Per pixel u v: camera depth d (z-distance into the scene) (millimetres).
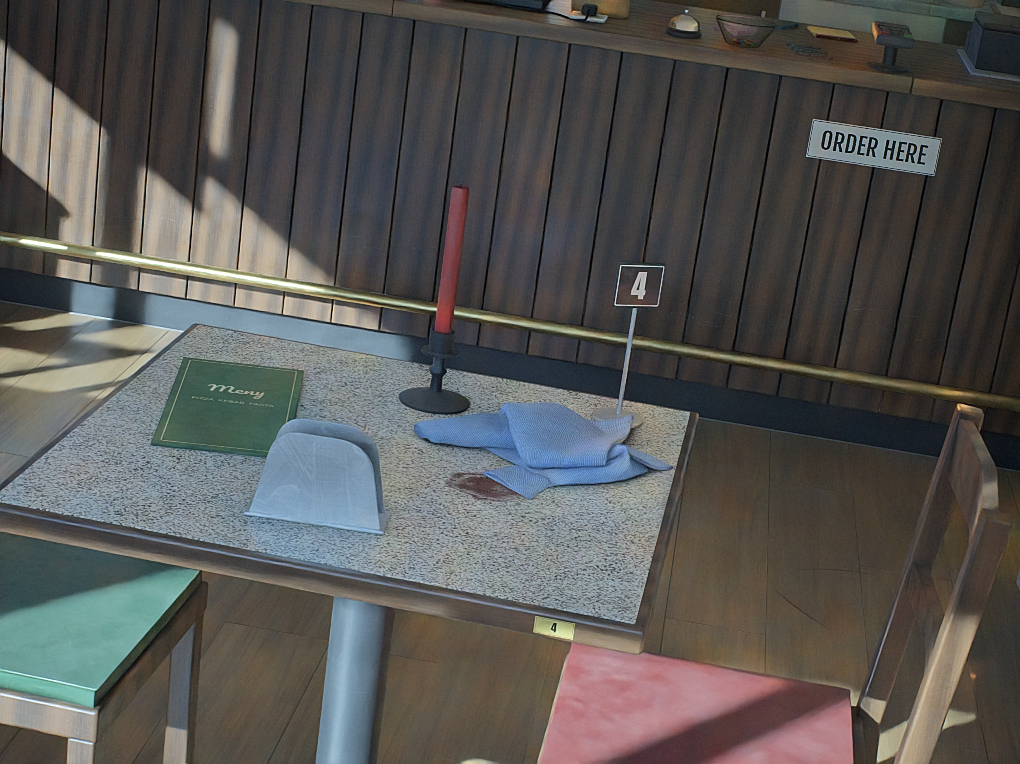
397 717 3223
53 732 2260
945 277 4633
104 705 2262
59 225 4898
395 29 4636
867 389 4740
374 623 2334
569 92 4624
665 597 3813
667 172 4649
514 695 3348
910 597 2391
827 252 4654
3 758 2949
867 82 4474
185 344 2575
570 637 1945
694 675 2473
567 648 3546
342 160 4749
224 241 4852
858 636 3758
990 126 4515
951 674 2064
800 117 4568
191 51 4720
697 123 4605
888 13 6168
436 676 3377
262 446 2250
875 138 4558
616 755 2252
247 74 4718
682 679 2458
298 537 2033
